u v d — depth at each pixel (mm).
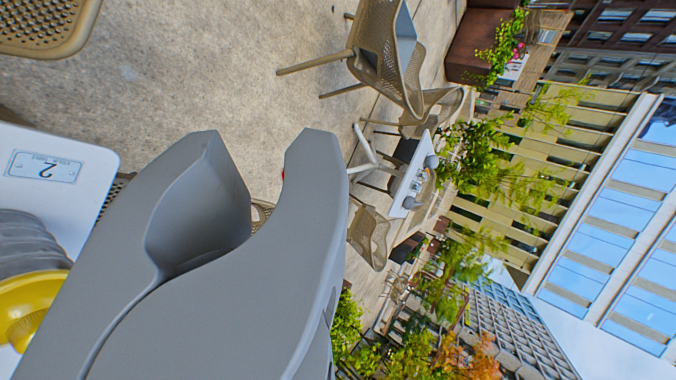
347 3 1686
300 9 1395
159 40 940
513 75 7167
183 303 64
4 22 379
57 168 334
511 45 3885
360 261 4865
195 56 1057
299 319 62
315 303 65
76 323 62
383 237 2726
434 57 3642
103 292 66
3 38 379
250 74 1302
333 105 2031
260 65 1329
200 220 108
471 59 3876
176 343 59
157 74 975
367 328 10800
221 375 55
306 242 75
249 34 1211
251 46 1244
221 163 122
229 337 60
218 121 1260
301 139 113
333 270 77
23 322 225
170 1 925
